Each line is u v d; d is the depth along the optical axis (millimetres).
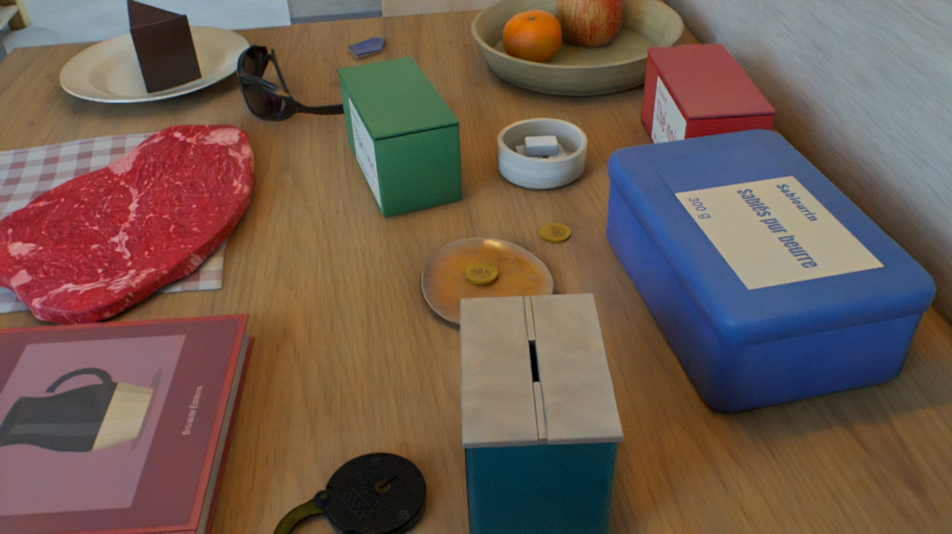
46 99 882
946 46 537
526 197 697
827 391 502
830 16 673
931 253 575
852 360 489
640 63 816
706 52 740
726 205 541
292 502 458
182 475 447
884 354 493
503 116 815
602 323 568
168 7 3254
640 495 454
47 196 688
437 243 649
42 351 530
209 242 634
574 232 654
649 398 511
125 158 735
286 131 805
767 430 488
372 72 729
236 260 640
